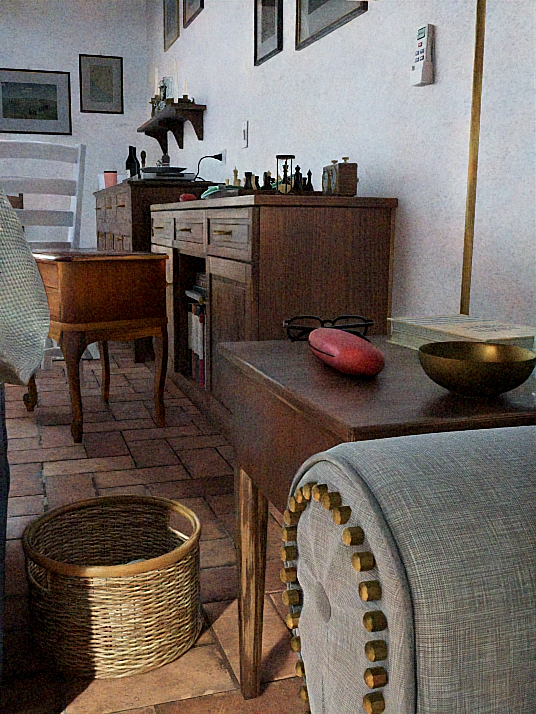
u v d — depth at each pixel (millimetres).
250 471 988
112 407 2851
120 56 5671
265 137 3049
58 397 2999
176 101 3953
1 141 2775
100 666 1161
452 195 1746
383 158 2069
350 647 436
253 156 3218
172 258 2929
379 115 2077
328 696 454
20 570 1522
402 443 465
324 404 702
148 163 5858
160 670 1189
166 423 2637
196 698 1119
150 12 5467
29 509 1844
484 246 1635
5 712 1078
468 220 1447
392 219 2015
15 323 1464
